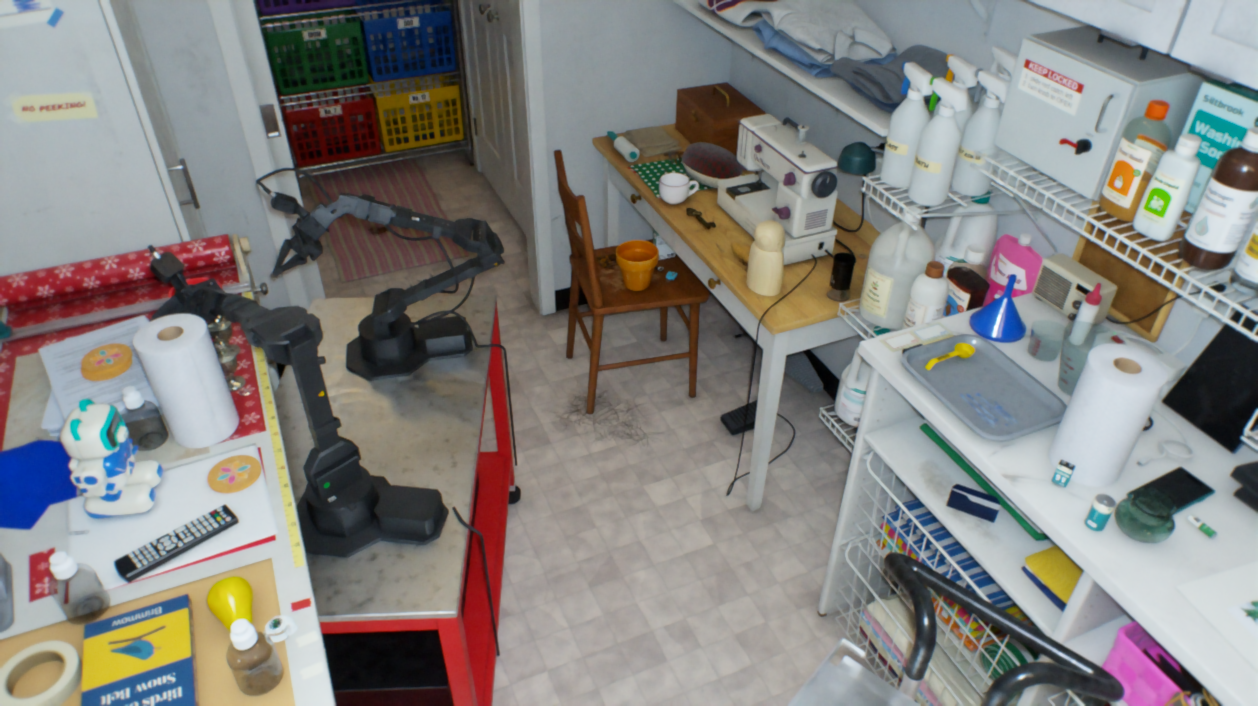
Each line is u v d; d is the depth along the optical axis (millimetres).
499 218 4258
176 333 1663
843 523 2269
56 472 1670
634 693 2320
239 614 1390
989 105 1912
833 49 2337
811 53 2355
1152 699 1487
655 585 2589
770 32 2478
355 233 4122
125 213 2218
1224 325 1711
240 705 1313
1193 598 1422
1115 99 1597
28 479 1645
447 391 2063
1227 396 1691
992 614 1401
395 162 4698
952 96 1844
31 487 1635
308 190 4461
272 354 1483
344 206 1900
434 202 4361
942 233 2494
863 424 2063
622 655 2408
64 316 2072
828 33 2359
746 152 2648
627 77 3193
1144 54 1646
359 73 4347
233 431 1766
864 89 2162
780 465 2977
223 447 1737
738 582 2600
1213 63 1356
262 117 2802
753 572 2629
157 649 1360
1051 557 1744
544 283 3547
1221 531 1533
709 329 3574
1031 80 1756
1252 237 1423
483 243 1969
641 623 2488
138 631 1384
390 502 1720
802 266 2559
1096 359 1532
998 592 1993
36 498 1616
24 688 1331
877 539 2385
